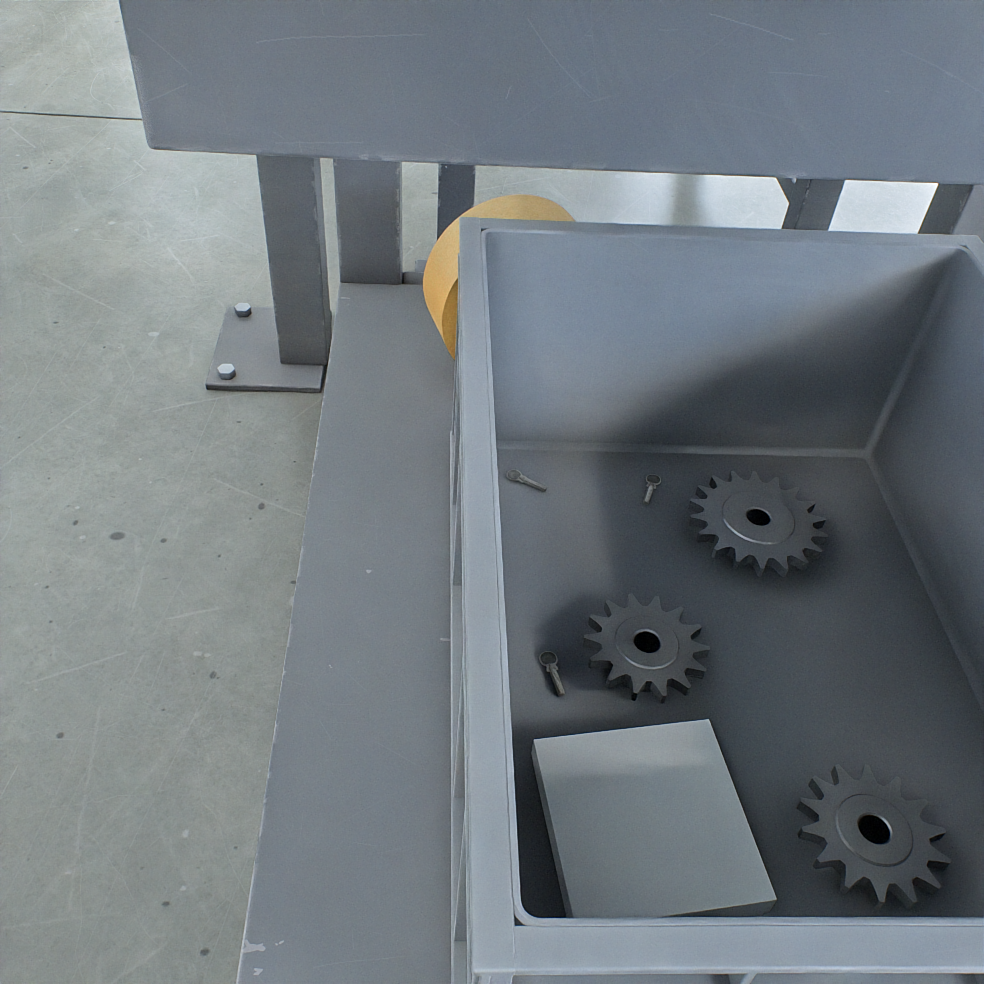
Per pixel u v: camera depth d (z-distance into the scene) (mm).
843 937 270
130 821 653
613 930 267
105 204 1227
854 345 599
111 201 1233
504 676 324
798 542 569
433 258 667
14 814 652
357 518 605
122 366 998
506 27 237
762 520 590
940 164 266
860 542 602
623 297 569
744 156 263
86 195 1240
